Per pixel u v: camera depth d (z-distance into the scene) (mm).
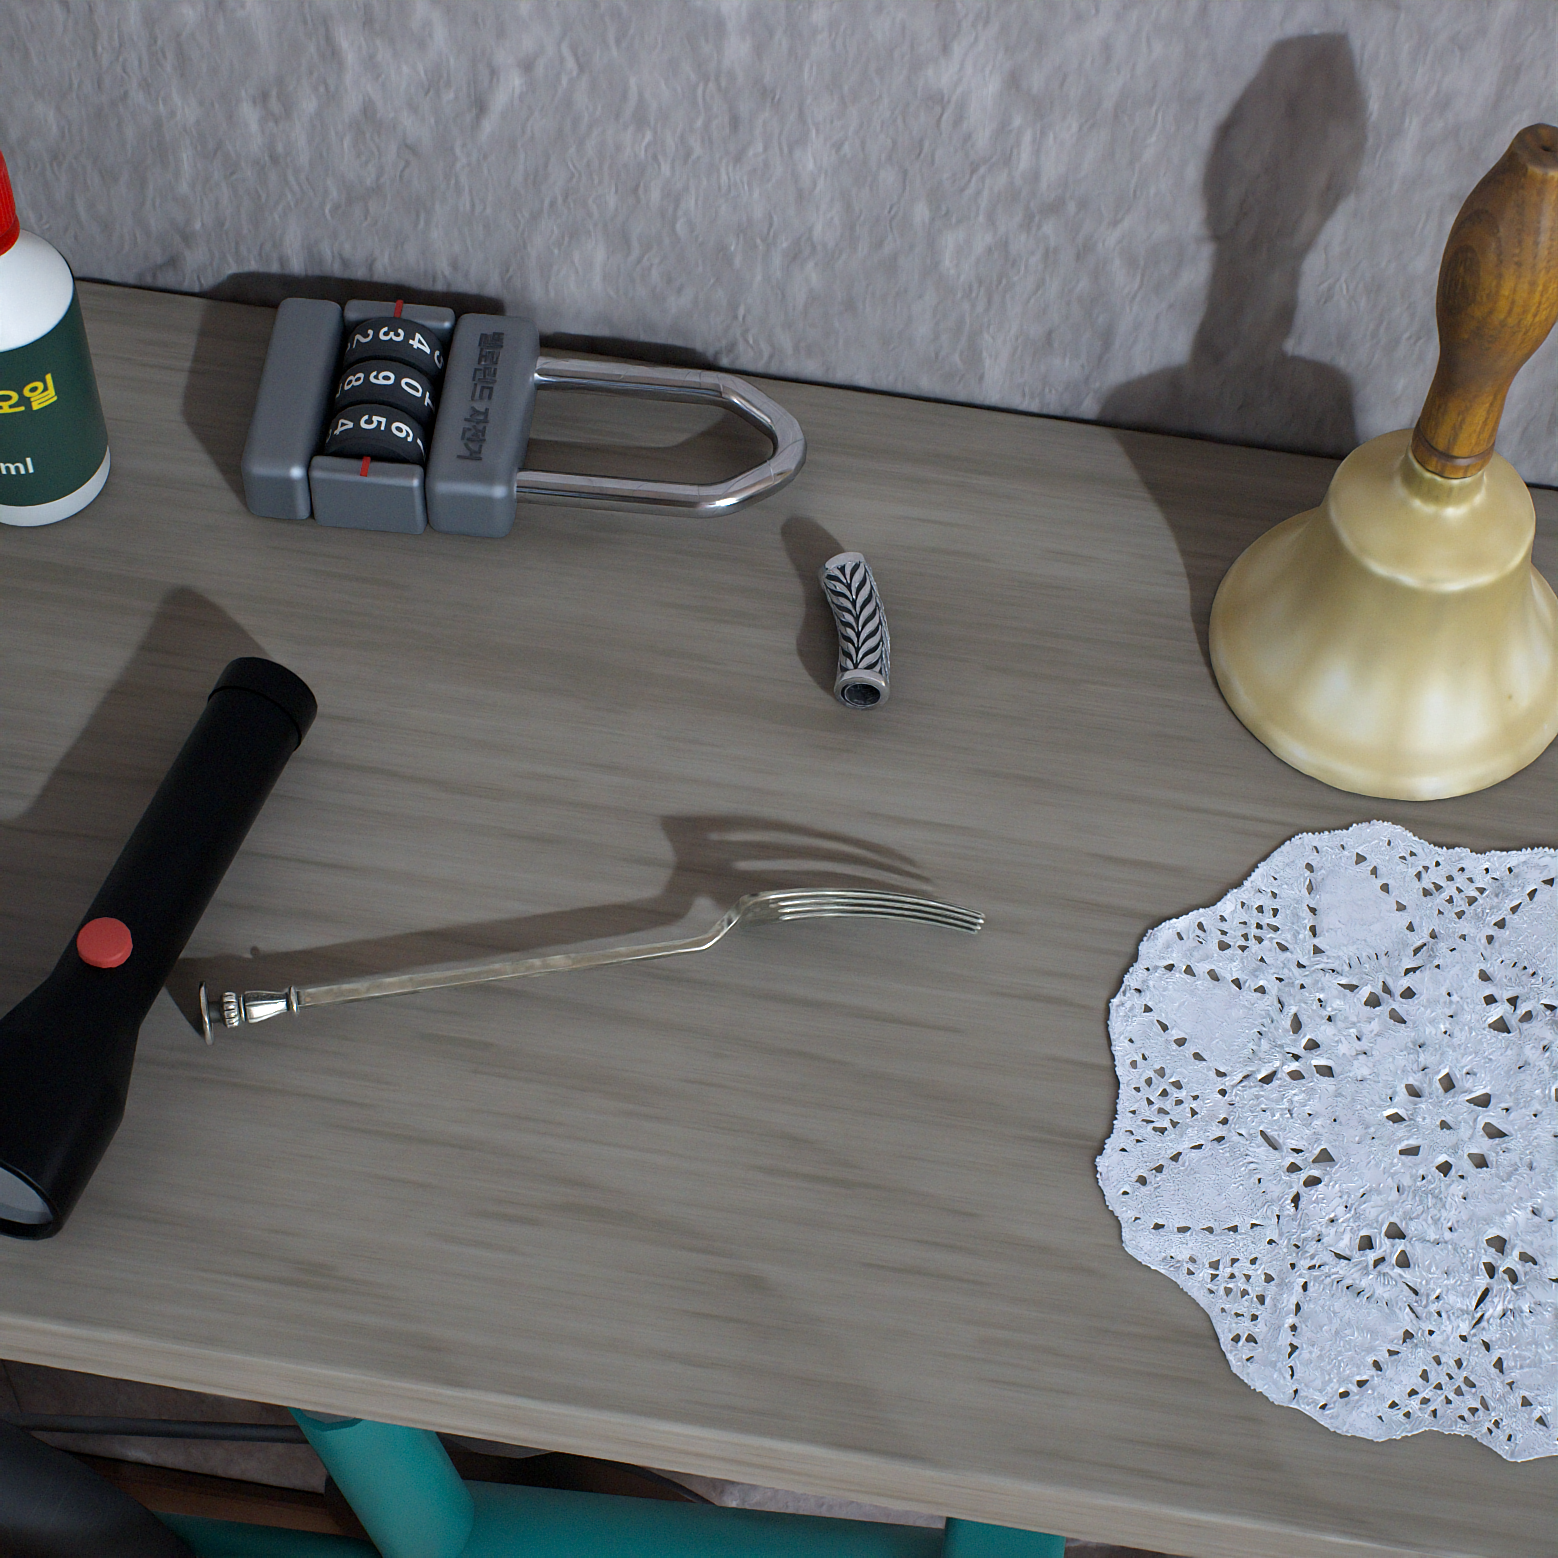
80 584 780
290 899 734
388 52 757
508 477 776
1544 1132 707
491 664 770
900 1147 704
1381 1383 676
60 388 755
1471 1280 688
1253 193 748
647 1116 706
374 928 730
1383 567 724
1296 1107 709
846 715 764
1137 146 743
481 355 794
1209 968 729
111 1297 681
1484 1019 722
